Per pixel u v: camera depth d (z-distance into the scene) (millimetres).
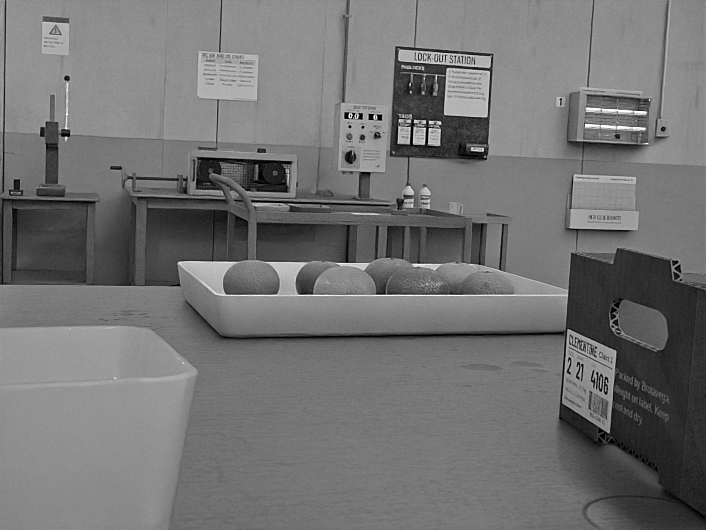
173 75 5577
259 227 5808
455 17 5965
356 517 465
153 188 5505
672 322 517
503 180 6172
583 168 6304
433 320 926
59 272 5373
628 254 567
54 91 5422
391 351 853
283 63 5730
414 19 5900
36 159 5440
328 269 975
